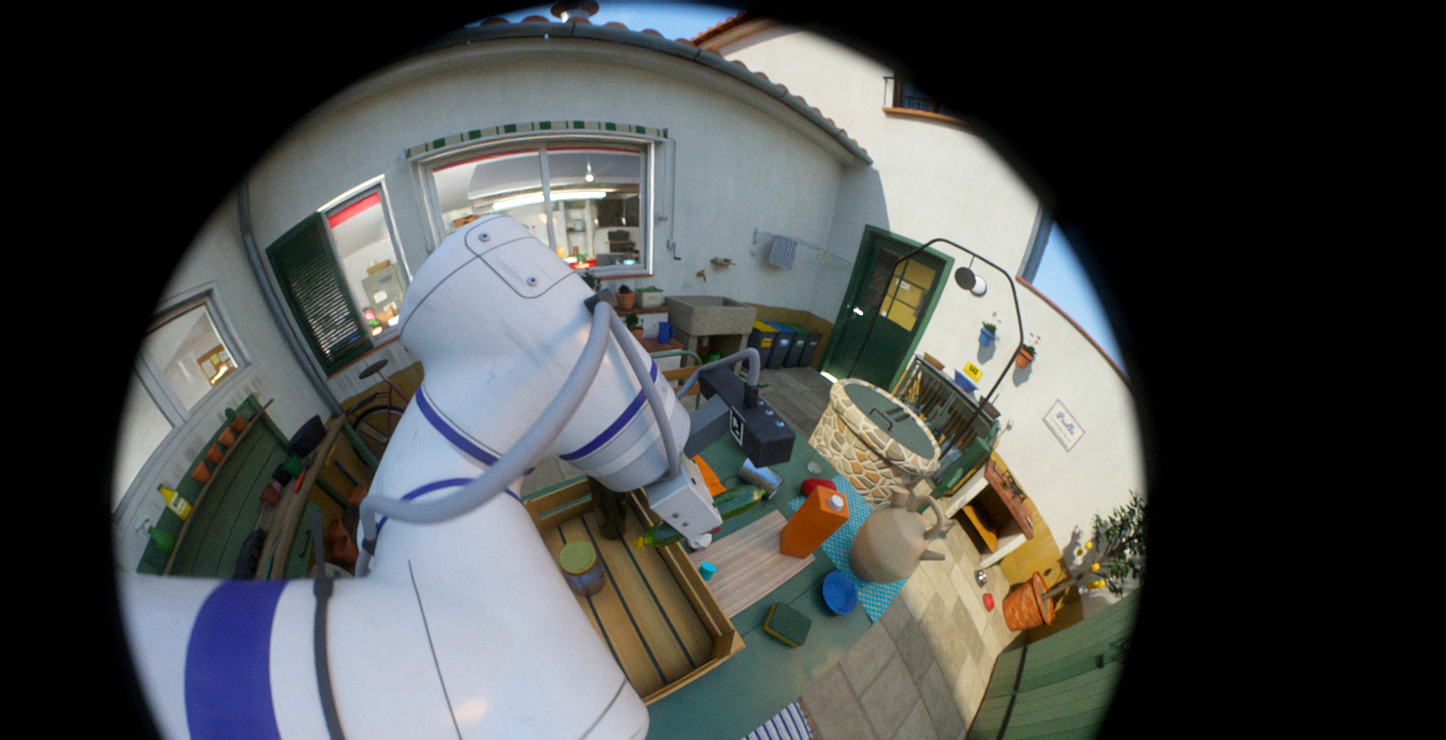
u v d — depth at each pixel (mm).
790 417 2165
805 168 892
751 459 176
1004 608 877
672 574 574
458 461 120
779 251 1644
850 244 1454
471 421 116
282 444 759
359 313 990
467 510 61
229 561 341
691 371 947
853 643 453
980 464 1251
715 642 466
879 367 2125
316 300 683
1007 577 1034
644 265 1712
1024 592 677
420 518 62
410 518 63
